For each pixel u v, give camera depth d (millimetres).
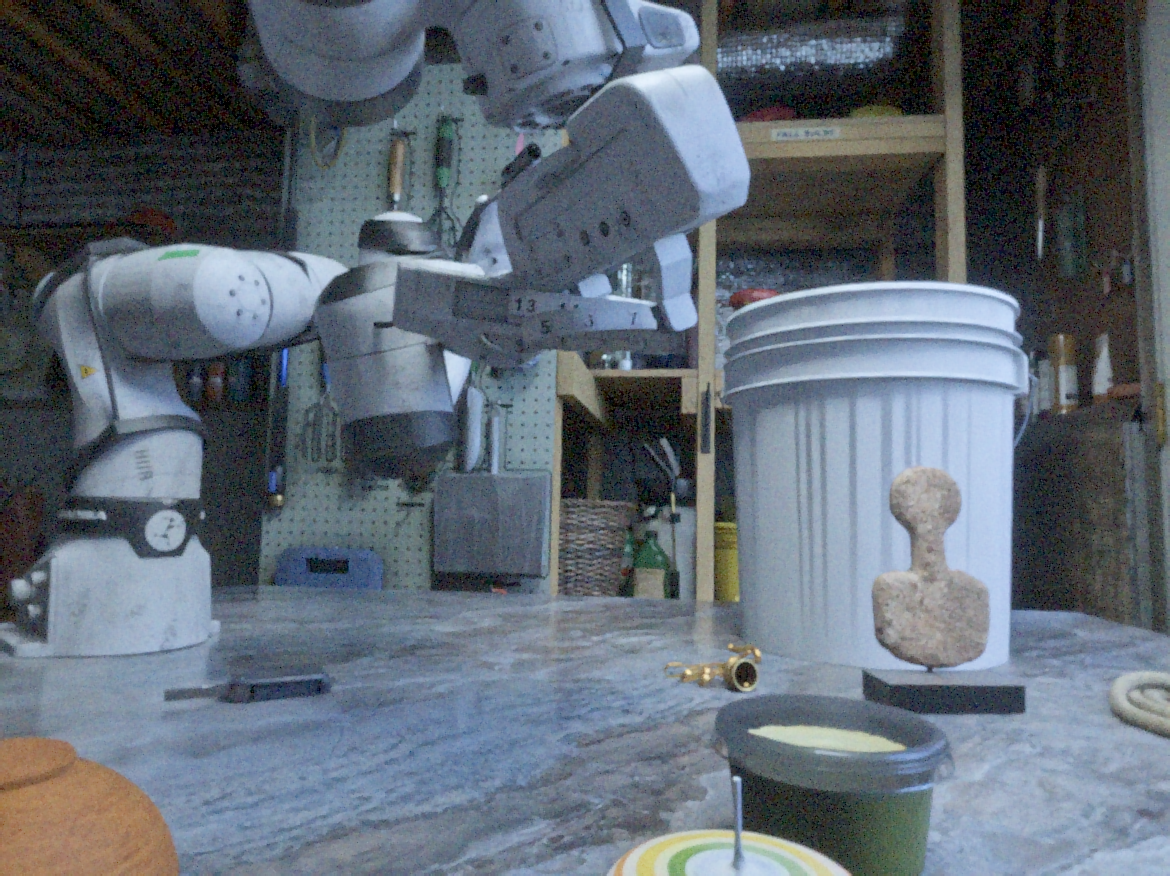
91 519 700
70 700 536
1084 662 755
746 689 602
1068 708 576
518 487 1471
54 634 679
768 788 305
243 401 2810
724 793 390
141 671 628
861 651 706
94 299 730
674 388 2032
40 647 673
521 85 398
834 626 718
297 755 433
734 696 589
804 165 1896
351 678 620
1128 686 581
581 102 438
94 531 699
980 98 2490
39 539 2751
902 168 2072
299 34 395
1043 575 1710
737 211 2400
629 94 348
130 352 757
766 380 782
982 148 2505
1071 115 1871
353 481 1584
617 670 672
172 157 3030
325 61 415
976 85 2507
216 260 715
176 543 733
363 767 416
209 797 370
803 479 743
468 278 491
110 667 640
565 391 1557
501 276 559
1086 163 1798
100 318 732
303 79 446
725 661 721
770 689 614
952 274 1776
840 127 1842
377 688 589
